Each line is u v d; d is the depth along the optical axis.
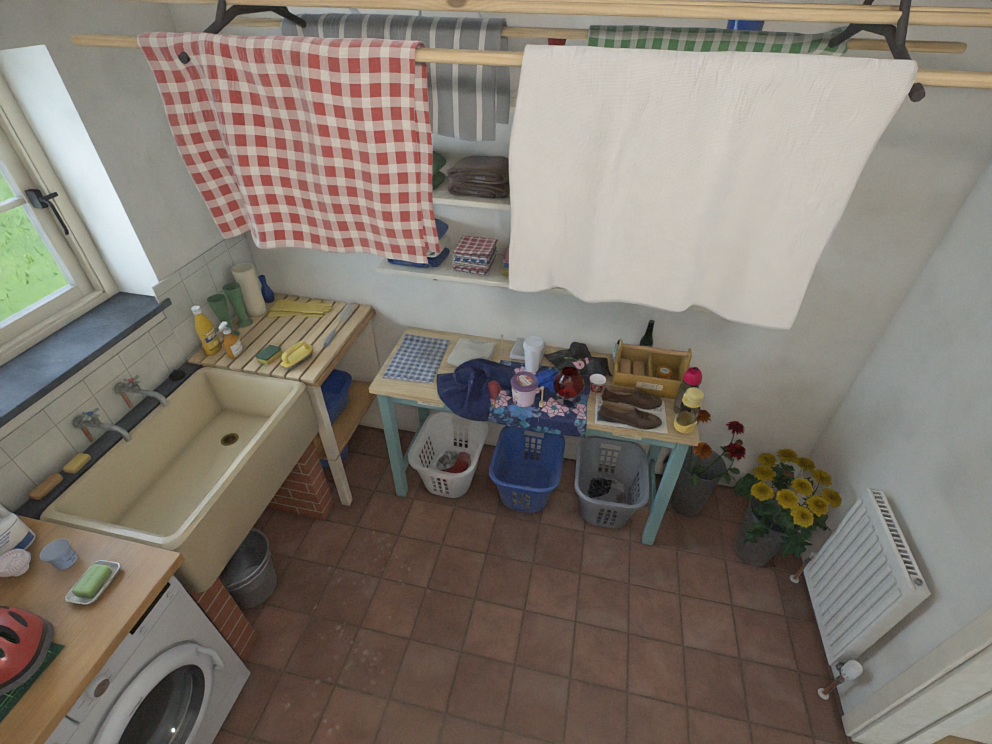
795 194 0.654
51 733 1.139
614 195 0.716
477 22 0.910
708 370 2.330
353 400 2.726
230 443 2.099
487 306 2.375
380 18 0.942
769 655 2.091
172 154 1.957
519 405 2.088
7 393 1.567
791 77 0.583
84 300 1.929
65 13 1.516
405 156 0.747
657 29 0.864
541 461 2.843
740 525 2.577
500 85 1.005
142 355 1.945
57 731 1.207
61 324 1.849
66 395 1.678
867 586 1.762
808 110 0.595
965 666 1.417
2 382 1.607
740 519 2.605
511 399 2.128
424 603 2.245
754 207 0.682
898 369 1.910
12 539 1.411
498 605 2.242
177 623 1.557
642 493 2.447
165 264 1.999
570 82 0.639
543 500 2.527
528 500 2.660
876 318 2.004
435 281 2.351
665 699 1.961
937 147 1.612
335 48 0.673
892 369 1.947
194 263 2.132
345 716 1.905
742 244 0.719
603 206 0.718
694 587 2.317
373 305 2.521
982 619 1.364
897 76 0.562
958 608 1.470
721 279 0.772
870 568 1.760
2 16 1.365
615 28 0.874
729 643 2.126
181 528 1.532
